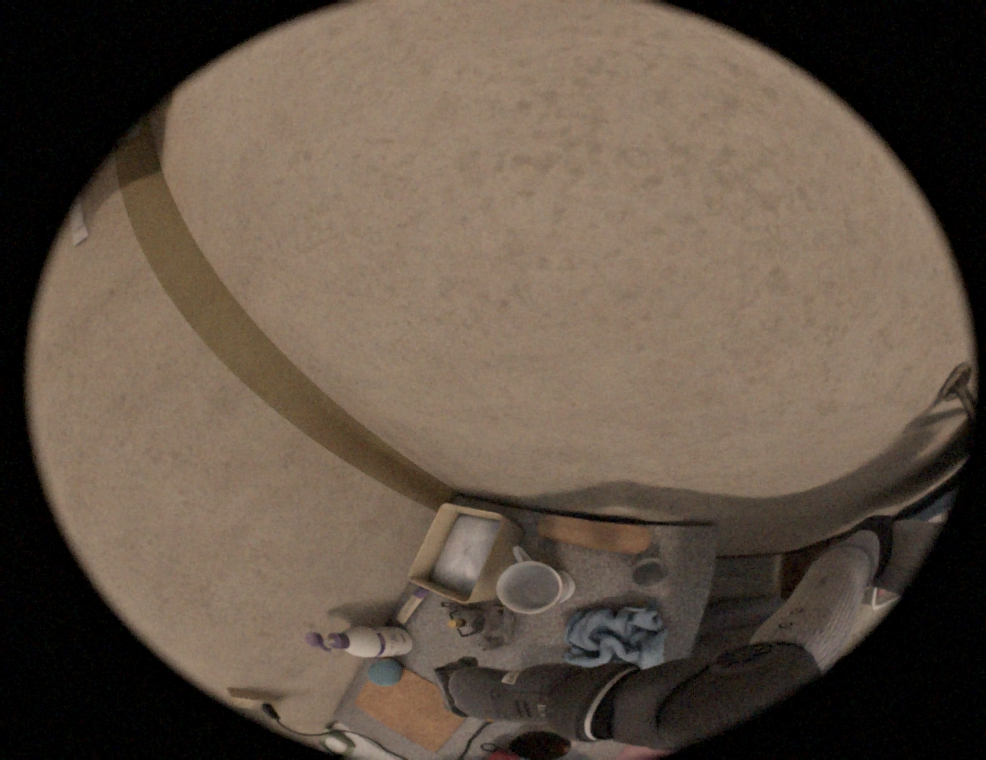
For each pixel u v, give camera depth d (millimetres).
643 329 116
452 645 252
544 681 60
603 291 108
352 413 359
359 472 367
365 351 210
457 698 56
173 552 98
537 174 75
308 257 142
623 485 263
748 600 378
